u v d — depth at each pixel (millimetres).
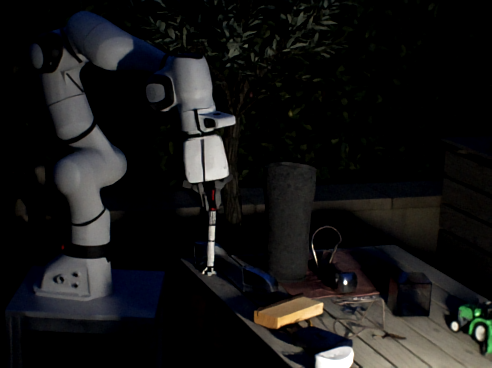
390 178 4864
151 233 4035
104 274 3060
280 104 4573
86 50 2823
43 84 2999
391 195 4345
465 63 4837
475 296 2633
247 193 4275
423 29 4707
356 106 4680
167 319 3624
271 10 4398
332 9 3415
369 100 4626
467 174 4184
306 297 2577
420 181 4606
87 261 3029
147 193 4206
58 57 2884
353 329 2388
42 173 3420
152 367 2947
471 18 4738
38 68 2908
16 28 3486
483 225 4092
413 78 4660
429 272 2806
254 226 4166
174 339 3624
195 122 2631
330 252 2935
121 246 4007
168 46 3429
